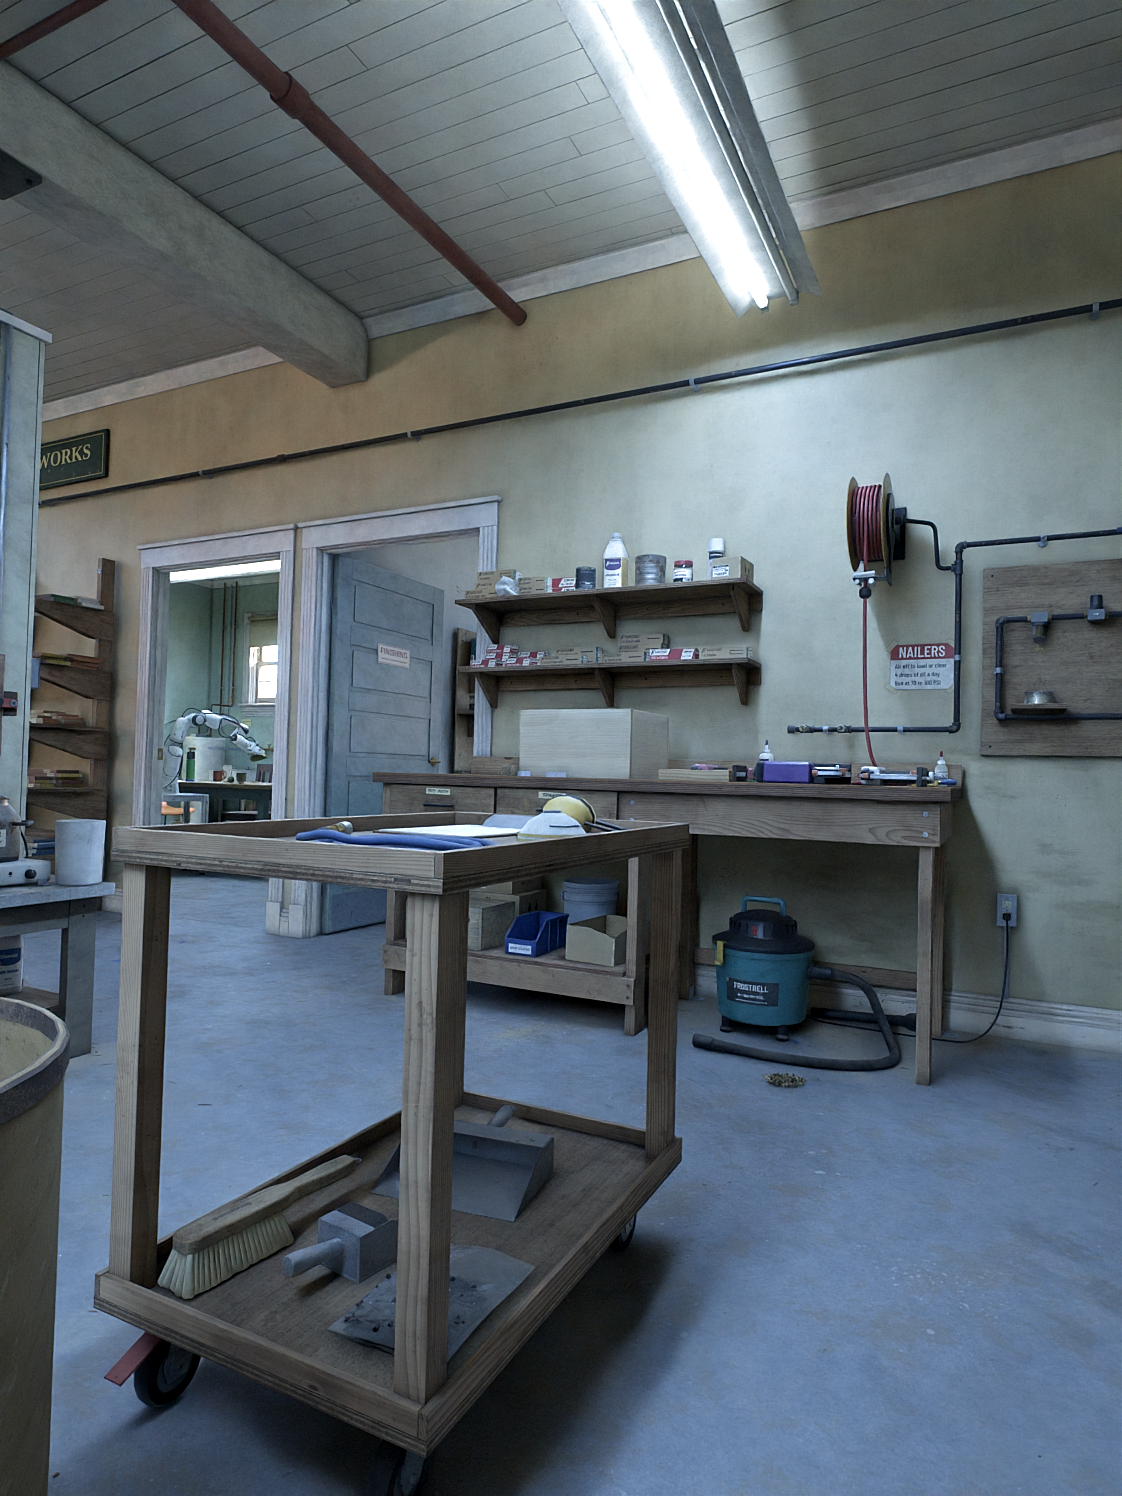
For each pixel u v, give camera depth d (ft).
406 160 10.950
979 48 9.068
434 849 4.013
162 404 17.268
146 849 3.944
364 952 14.052
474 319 14.023
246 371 16.264
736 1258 5.367
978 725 10.548
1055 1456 3.845
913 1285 5.127
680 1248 5.464
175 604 34.771
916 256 11.051
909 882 10.834
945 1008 10.528
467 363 14.054
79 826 8.627
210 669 36.286
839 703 11.283
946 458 10.812
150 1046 4.038
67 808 16.710
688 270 12.417
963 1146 7.115
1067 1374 4.384
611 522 12.819
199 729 34.847
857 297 11.358
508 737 13.473
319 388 15.445
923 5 8.580
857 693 11.188
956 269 10.835
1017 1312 4.890
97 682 17.232
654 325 12.621
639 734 10.540
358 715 16.102
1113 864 9.882
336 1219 4.300
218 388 16.580
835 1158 6.826
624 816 9.949
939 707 10.749
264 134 10.566
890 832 8.671
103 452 17.900
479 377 13.942
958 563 10.472
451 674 19.481
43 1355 2.279
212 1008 10.588
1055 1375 4.374
